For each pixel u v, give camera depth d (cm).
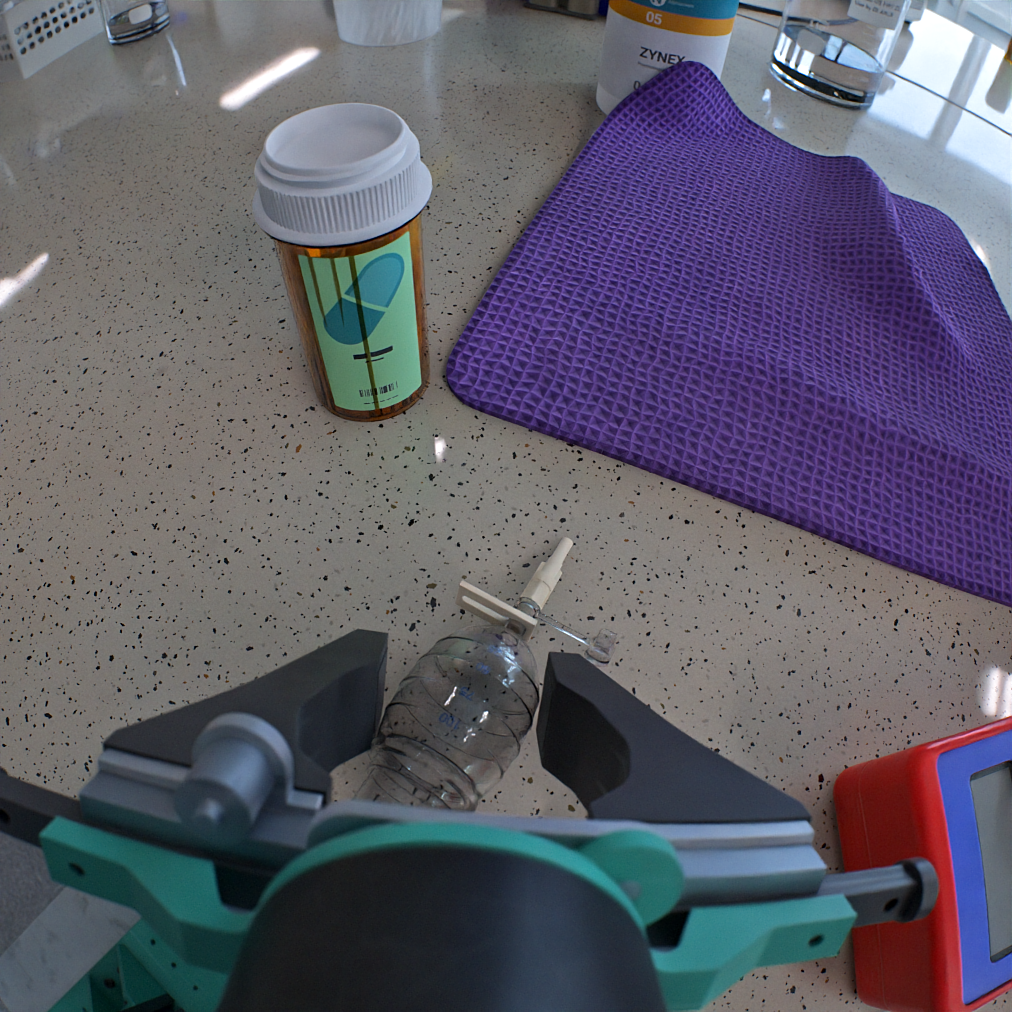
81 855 7.7
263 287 28.5
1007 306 31.7
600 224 31.2
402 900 5.8
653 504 23.4
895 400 26.1
